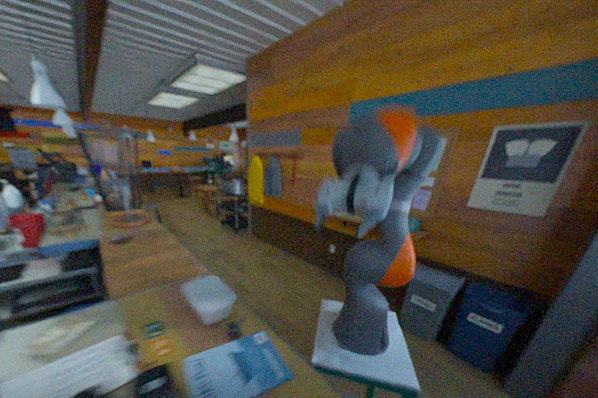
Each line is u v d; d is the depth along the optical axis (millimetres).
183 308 919
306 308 2605
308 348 2058
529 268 1738
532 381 1573
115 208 2358
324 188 405
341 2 2381
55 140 8763
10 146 6867
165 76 4835
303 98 3071
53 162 3945
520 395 1640
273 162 3654
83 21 2099
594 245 1251
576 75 1401
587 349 673
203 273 1193
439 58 1888
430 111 2011
